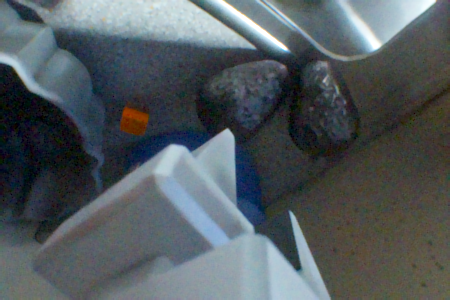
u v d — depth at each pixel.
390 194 0.320
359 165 0.373
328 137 0.238
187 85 0.281
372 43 0.262
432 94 0.303
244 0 0.215
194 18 0.227
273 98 0.237
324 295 0.079
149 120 0.314
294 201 0.449
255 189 0.328
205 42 0.245
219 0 0.214
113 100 0.289
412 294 0.257
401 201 0.305
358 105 0.309
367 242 0.320
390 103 0.308
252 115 0.232
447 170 0.275
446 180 0.272
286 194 0.455
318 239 0.381
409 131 0.329
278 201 0.481
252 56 0.259
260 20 0.229
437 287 0.243
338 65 0.267
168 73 0.268
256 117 0.235
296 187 0.440
